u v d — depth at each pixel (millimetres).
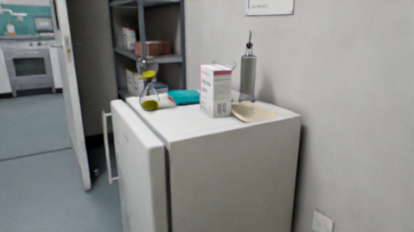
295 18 1049
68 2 2421
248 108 1103
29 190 2070
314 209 1101
